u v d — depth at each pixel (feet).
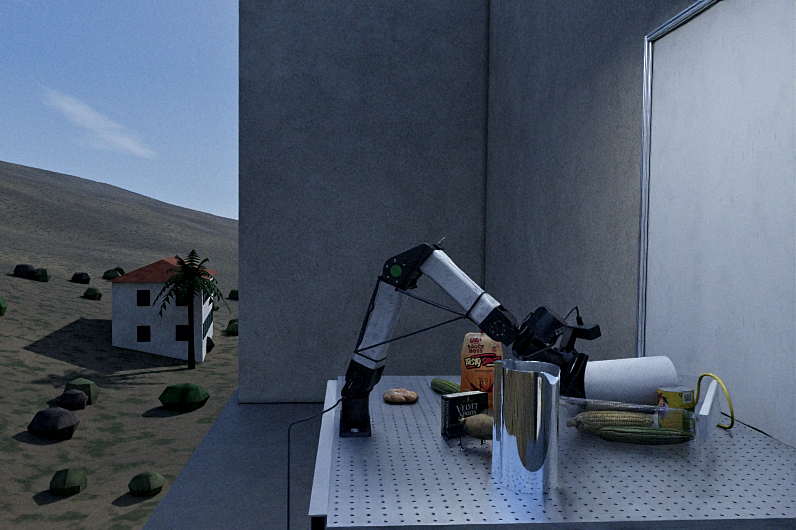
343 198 15.138
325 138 15.039
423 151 15.235
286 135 14.965
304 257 15.130
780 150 4.858
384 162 15.174
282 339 15.180
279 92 14.907
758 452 4.558
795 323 4.669
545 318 4.523
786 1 4.806
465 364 5.613
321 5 14.889
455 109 15.248
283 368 15.214
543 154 11.056
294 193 15.042
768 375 4.986
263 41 14.824
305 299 15.179
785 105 4.801
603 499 3.705
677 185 6.399
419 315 15.412
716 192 5.691
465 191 15.359
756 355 5.141
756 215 5.149
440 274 4.754
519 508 3.569
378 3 14.990
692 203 6.114
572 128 9.678
